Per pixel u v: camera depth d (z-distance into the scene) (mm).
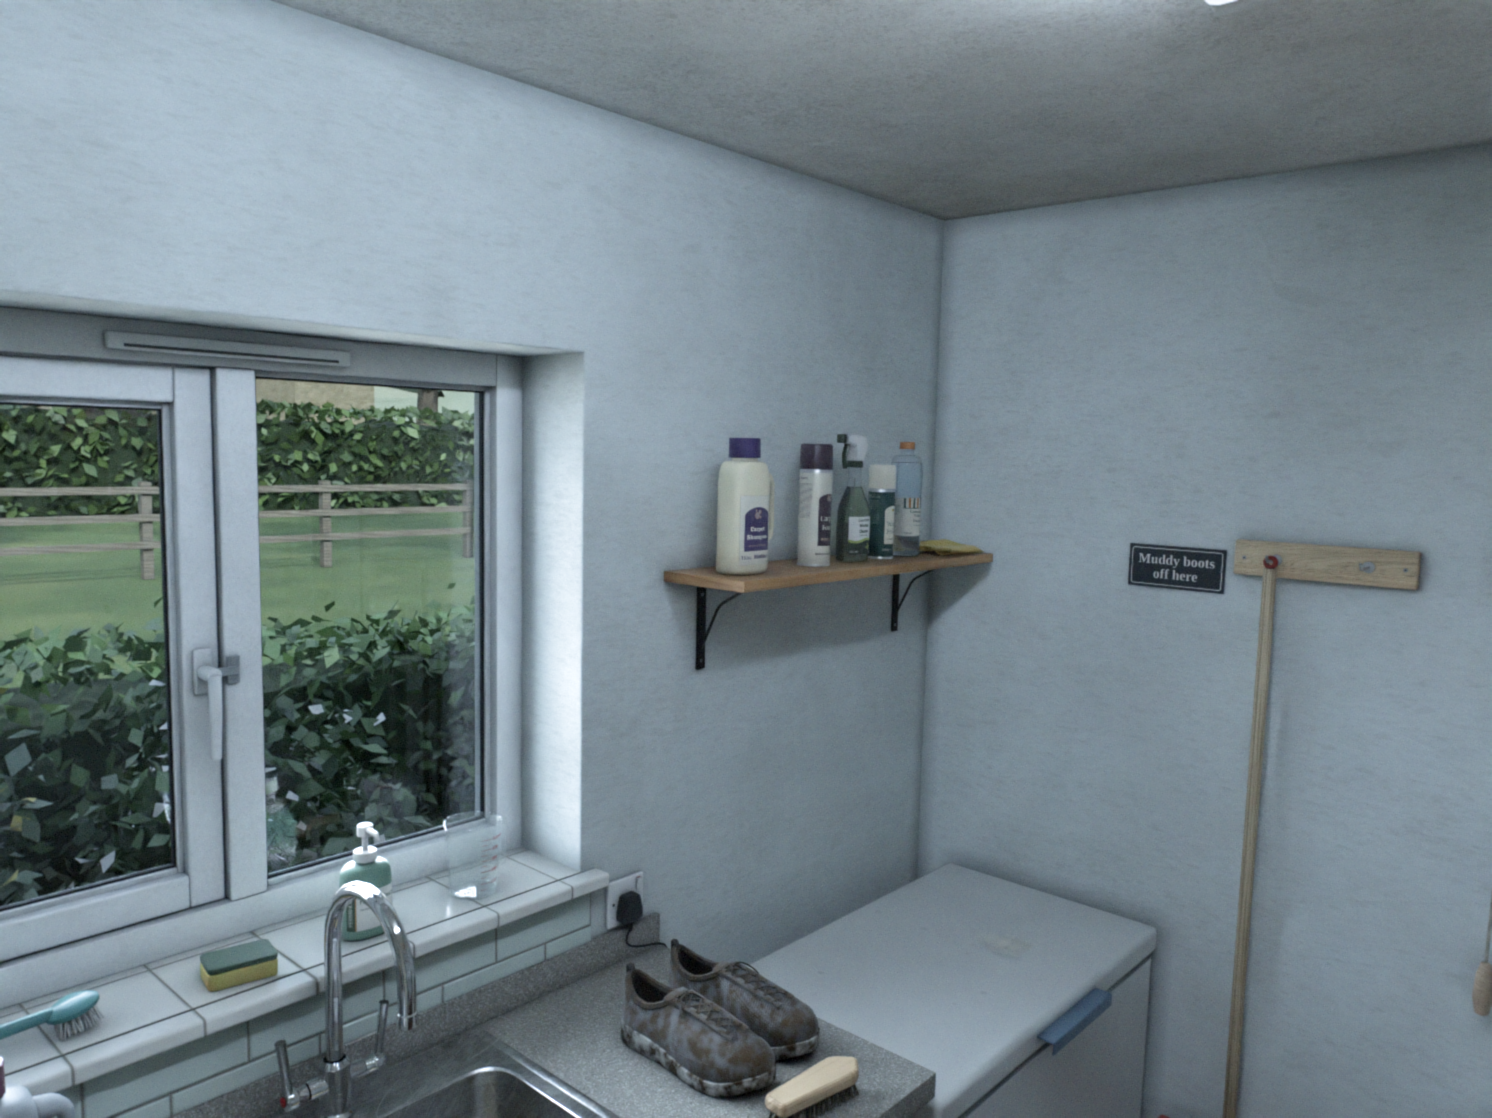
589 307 1796
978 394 2540
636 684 1953
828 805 2428
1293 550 2084
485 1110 1616
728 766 2161
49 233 1214
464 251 1611
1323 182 2027
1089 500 2374
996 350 2502
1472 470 1899
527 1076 1597
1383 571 1984
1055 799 2473
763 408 2145
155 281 1300
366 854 1611
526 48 1516
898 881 2678
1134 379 2290
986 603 2561
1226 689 2204
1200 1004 2280
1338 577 2035
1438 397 1927
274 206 1397
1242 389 2147
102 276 1257
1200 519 2217
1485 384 1879
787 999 1695
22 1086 1193
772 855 2293
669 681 2015
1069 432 2395
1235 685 2191
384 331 1530
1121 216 2287
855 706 2473
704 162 1965
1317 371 2054
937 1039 1840
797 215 2170
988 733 2579
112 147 1253
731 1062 1551
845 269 2303
